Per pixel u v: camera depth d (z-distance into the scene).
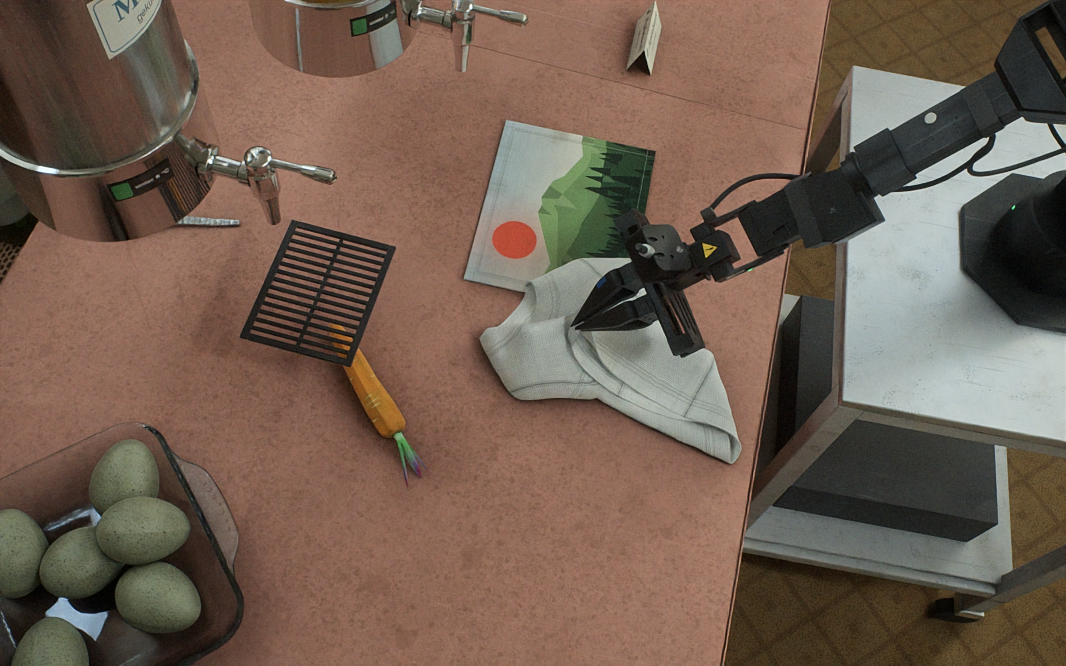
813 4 1.355
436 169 1.178
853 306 1.123
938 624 1.749
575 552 0.987
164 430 1.005
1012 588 1.532
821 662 1.701
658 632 0.960
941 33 2.394
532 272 1.123
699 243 0.957
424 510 0.993
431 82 1.235
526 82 1.249
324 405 1.032
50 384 1.016
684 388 1.069
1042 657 1.739
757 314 1.129
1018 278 1.150
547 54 1.272
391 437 1.014
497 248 1.133
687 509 1.018
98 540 0.875
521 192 1.171
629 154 1.210
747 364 1.099
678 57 1.289
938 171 1.221
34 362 1.025
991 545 1.591
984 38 2.399
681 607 0.972
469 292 1.108
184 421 1.011
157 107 0.748
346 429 1.023
